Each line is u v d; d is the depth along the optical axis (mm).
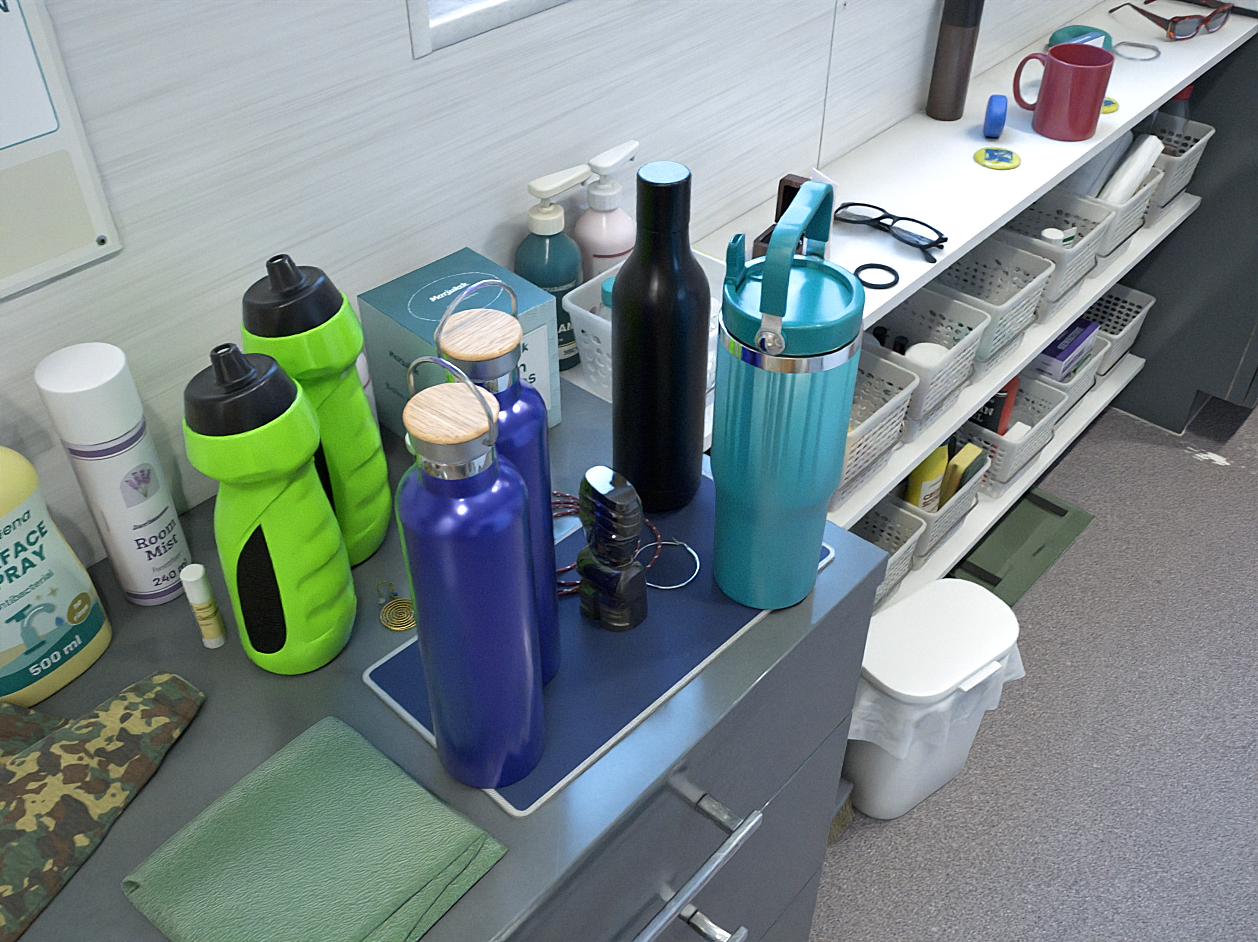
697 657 798
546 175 1068
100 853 687
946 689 1434
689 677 784
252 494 685
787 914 1130
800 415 708
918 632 1503
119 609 836
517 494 597
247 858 674
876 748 1528
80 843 685
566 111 1051
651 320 790
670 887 839
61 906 662
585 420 1003
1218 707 1781
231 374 656
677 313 788
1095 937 1497
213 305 856
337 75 851
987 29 1624
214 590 850
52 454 809
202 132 789
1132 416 2326
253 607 744
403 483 600
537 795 714
